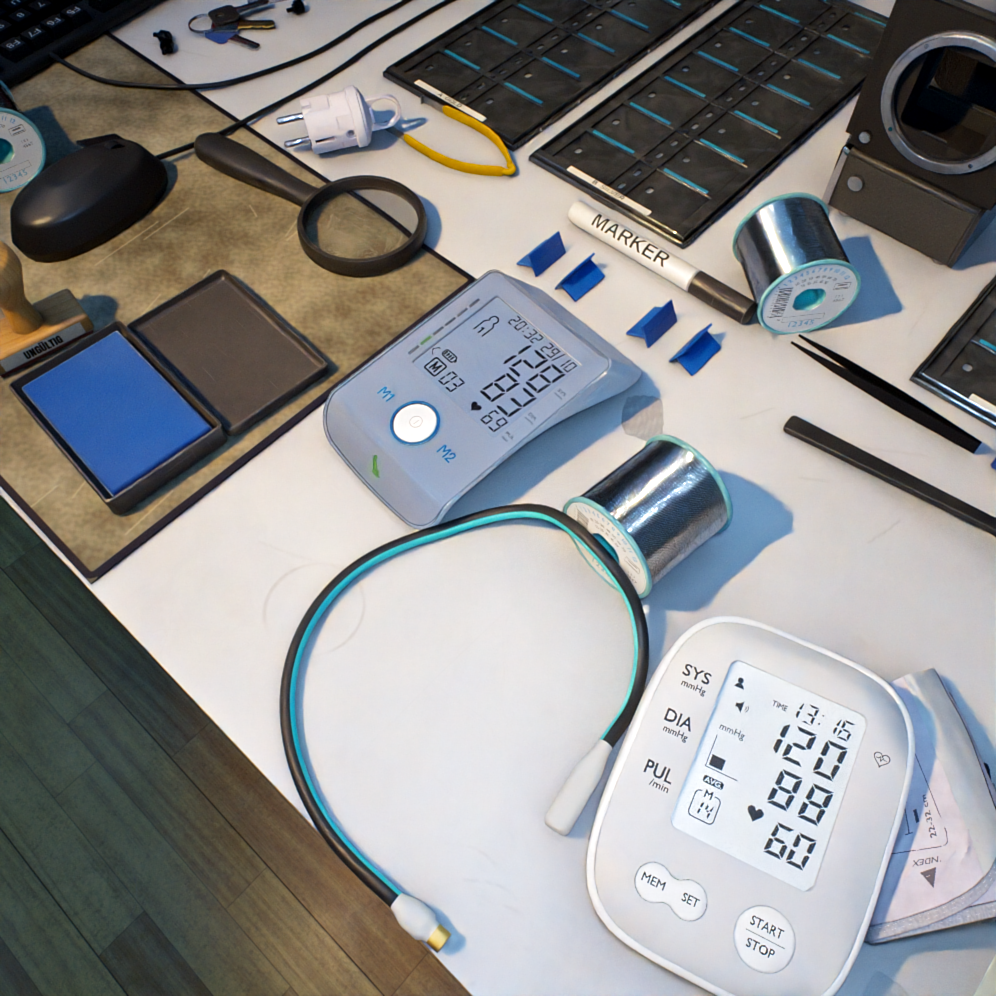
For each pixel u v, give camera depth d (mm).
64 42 666
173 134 624
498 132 617
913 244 555
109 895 1040
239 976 995
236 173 584
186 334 519
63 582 1257
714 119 627
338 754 395
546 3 710
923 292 544
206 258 558
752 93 646
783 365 513
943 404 498
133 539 450
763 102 640
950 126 541
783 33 687
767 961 328
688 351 510
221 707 406
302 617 430
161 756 1126
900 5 469
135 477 454
